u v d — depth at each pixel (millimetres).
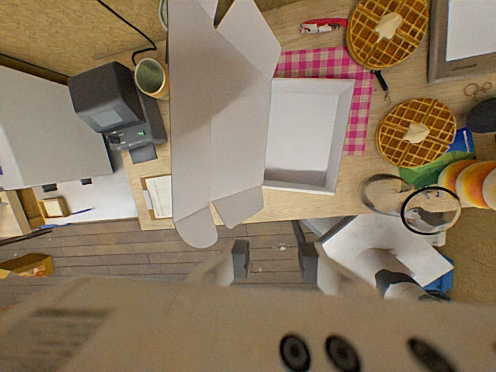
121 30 402
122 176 666
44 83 475
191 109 190
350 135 425
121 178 668
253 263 1566
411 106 386
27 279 2085
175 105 169
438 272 568
